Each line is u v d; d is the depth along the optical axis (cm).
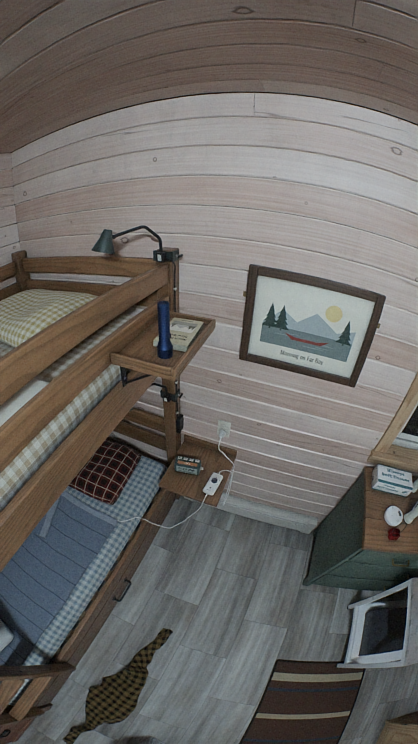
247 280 99.3
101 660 91.6
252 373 121.2
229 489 166.5
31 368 51.5
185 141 75.9
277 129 62.7
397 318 81.2
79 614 91.0
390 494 103.6
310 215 76.6
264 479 159.2
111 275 121.5
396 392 96.3
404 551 77.2
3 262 126.4
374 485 106.4
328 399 112.3
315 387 111.8
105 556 116.3
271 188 76.5
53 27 14.1
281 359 110.6
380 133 48.2
